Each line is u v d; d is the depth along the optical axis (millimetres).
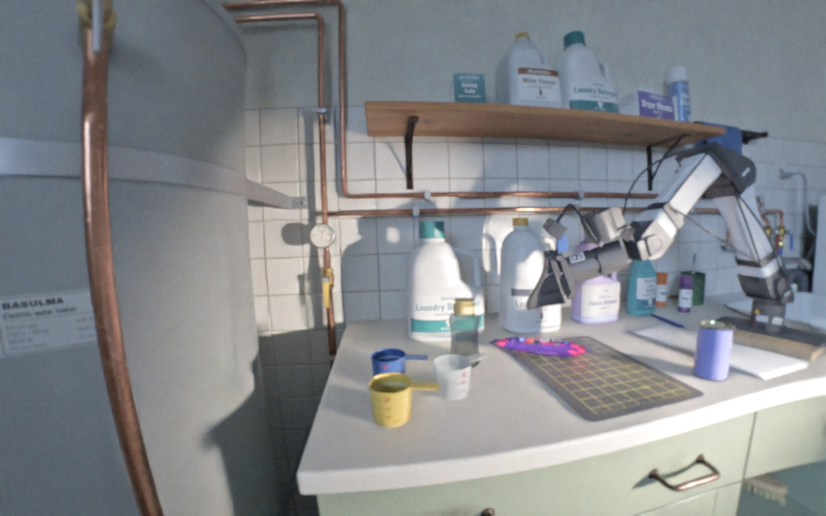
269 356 885
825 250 946
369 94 859
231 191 482
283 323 882
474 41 877
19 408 252
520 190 926
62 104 266
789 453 414
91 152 232
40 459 261
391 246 898
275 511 560
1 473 247
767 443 405
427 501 343
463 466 322
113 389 247
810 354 434
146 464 265
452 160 898
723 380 415
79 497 279
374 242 892
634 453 371
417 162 888
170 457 354
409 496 340
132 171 324
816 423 415
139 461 259
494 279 938
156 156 347
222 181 456
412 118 724
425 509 344
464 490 347
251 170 841
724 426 389
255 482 495
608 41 921
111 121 303
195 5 378
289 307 881
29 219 255
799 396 380
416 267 694
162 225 360
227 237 473
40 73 252
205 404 408
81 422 284
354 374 548
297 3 797
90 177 233
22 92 245
